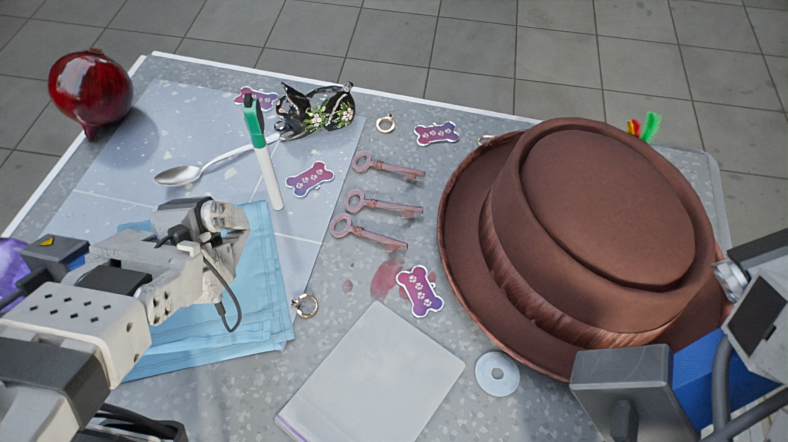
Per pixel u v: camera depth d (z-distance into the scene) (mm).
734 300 219
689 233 391
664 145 578
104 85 509
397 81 1679
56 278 315
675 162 551
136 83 601
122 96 527
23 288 301
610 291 364
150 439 284
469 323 444
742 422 181
